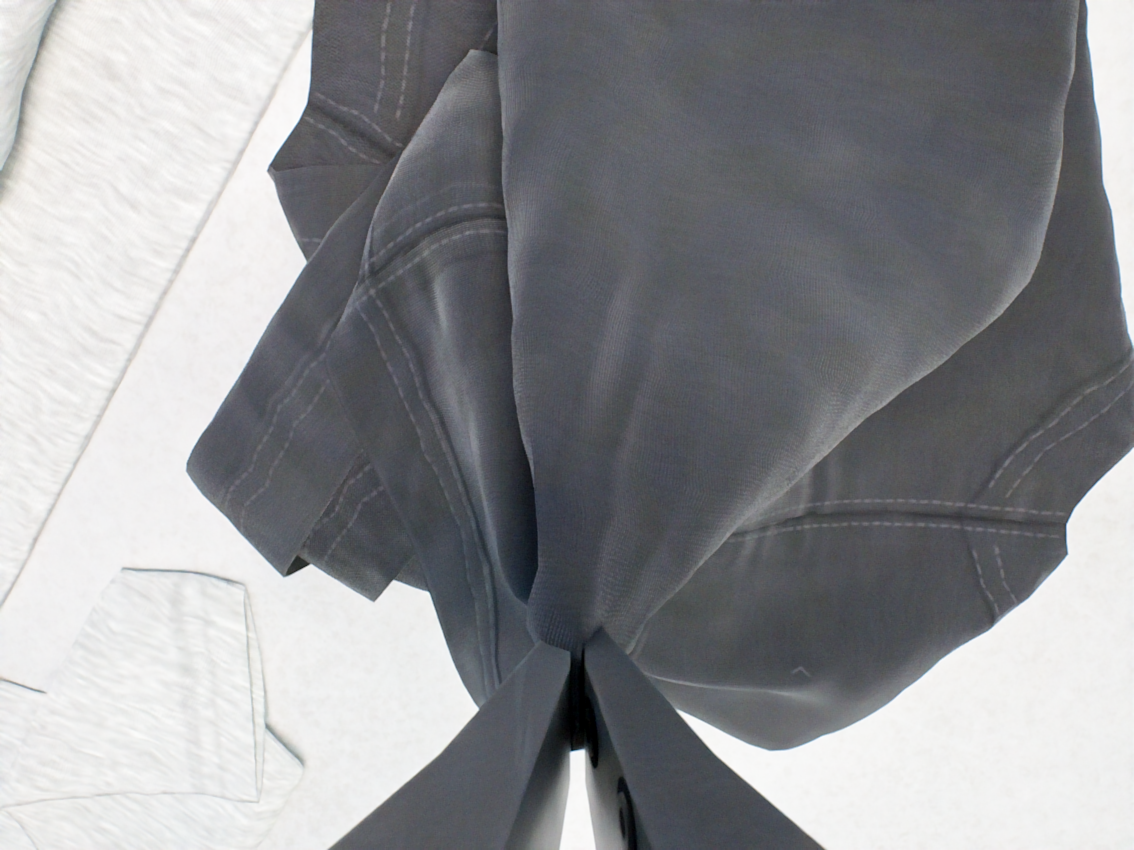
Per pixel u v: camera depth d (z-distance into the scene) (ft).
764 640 0.646
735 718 0.740
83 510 0.746
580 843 0.834
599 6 0.520
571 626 0.365
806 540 0.663
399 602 0.759
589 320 0.436
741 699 0.725
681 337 0.464
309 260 0.610
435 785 0.266
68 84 0.627
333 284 0.593
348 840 0.240
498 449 0.457
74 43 0.618
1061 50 0.518
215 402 0.708
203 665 0.774
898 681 0.683
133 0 0.607
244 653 0.771
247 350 0.692
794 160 0.528
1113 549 0.710
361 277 0.563
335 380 0.589
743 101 0.538
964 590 0.686
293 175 0.617
